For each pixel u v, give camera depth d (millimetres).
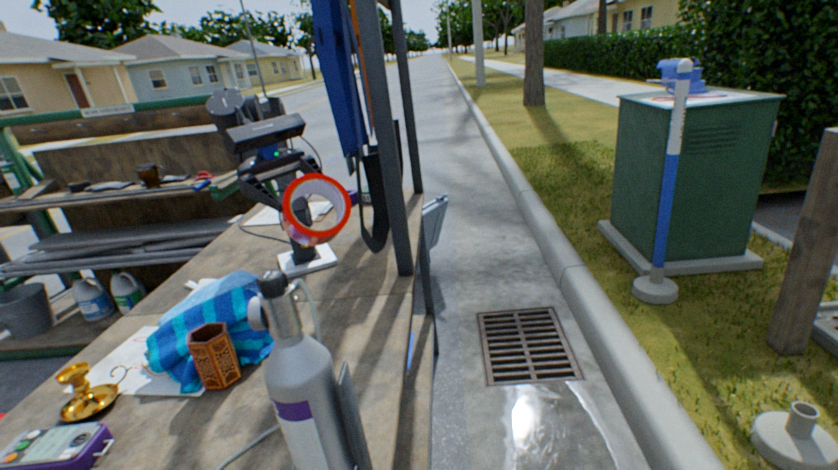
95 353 916
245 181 636
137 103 2311
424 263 1894
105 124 2362
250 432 666
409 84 1540
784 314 1613
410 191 1752
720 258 2255
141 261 2382
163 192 2138
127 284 2582
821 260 1475
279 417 461
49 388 823
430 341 1816
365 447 532
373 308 959
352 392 496
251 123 647
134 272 2834
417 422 1424
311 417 454
